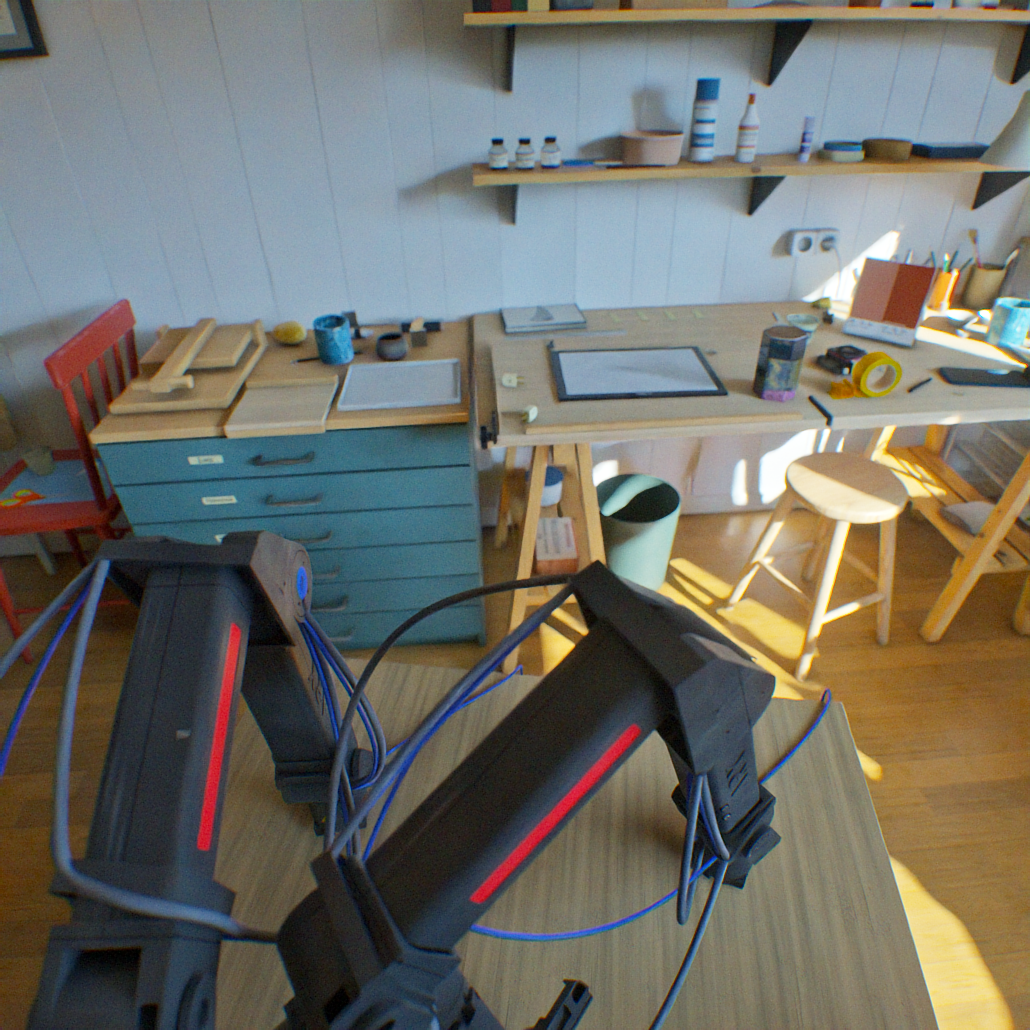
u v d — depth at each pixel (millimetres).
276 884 660
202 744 351
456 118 1586
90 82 1487
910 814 1396
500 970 595
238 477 1460
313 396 1453
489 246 1761
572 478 2014
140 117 1534
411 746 360
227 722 384
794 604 1925
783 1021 557
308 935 335
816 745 777
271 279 1767
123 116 1531
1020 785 1442
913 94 1621
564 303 1862
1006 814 1389
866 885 646
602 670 359
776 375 1298
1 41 1413
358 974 309
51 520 1576
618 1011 567
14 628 1734
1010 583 1974
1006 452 2257
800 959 595
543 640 1834
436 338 1750
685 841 436
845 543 2148
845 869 660
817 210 1765
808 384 1429
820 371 1483
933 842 1346
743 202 1741
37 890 1302
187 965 311
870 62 1576
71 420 1440
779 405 1314
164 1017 287
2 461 1891
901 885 1279
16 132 1529
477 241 1751
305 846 692
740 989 578
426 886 330
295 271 1760
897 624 1849
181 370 1455
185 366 1476
